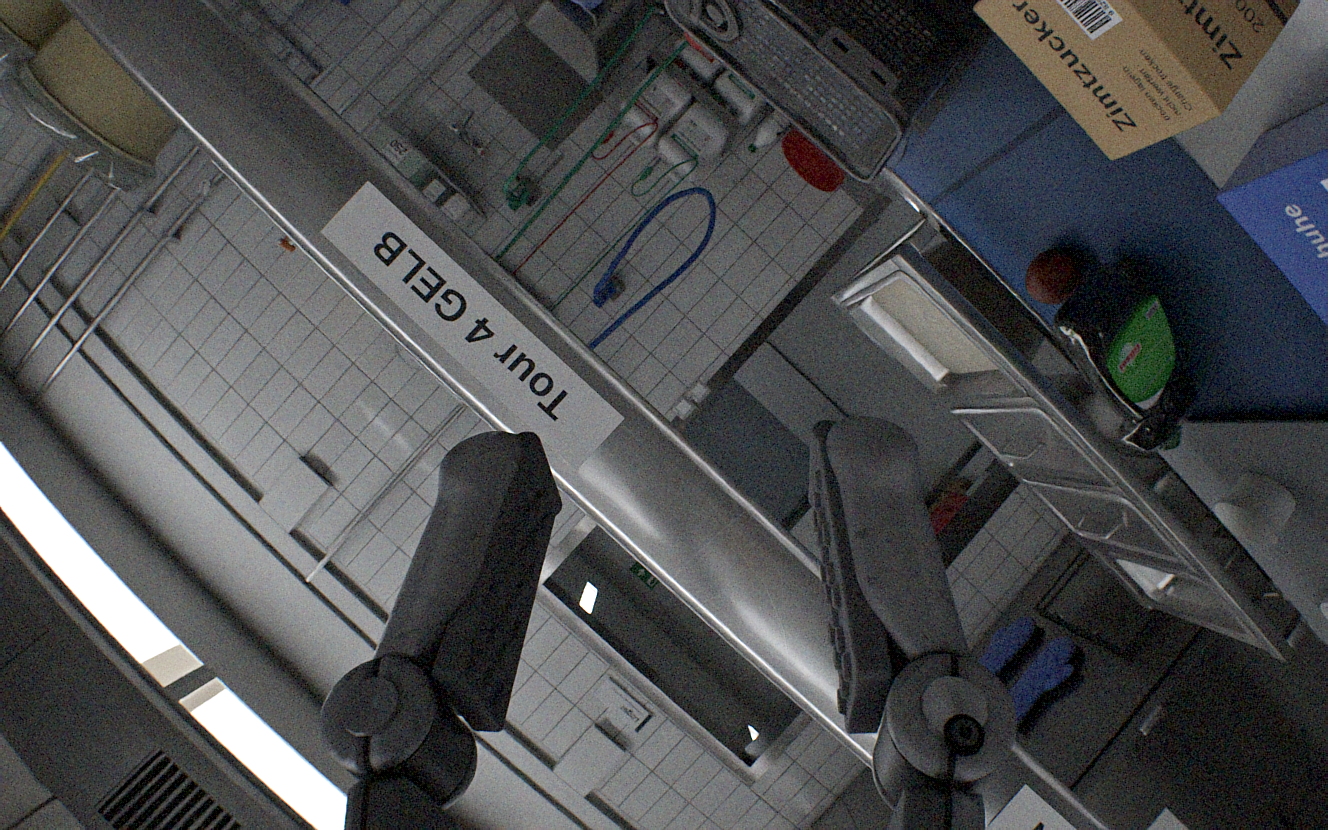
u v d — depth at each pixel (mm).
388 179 214
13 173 2492
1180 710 1860
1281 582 934
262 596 2597
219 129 210
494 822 2649
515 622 85
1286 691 1887
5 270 2526
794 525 6684
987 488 2928
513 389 215
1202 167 492
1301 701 1891
